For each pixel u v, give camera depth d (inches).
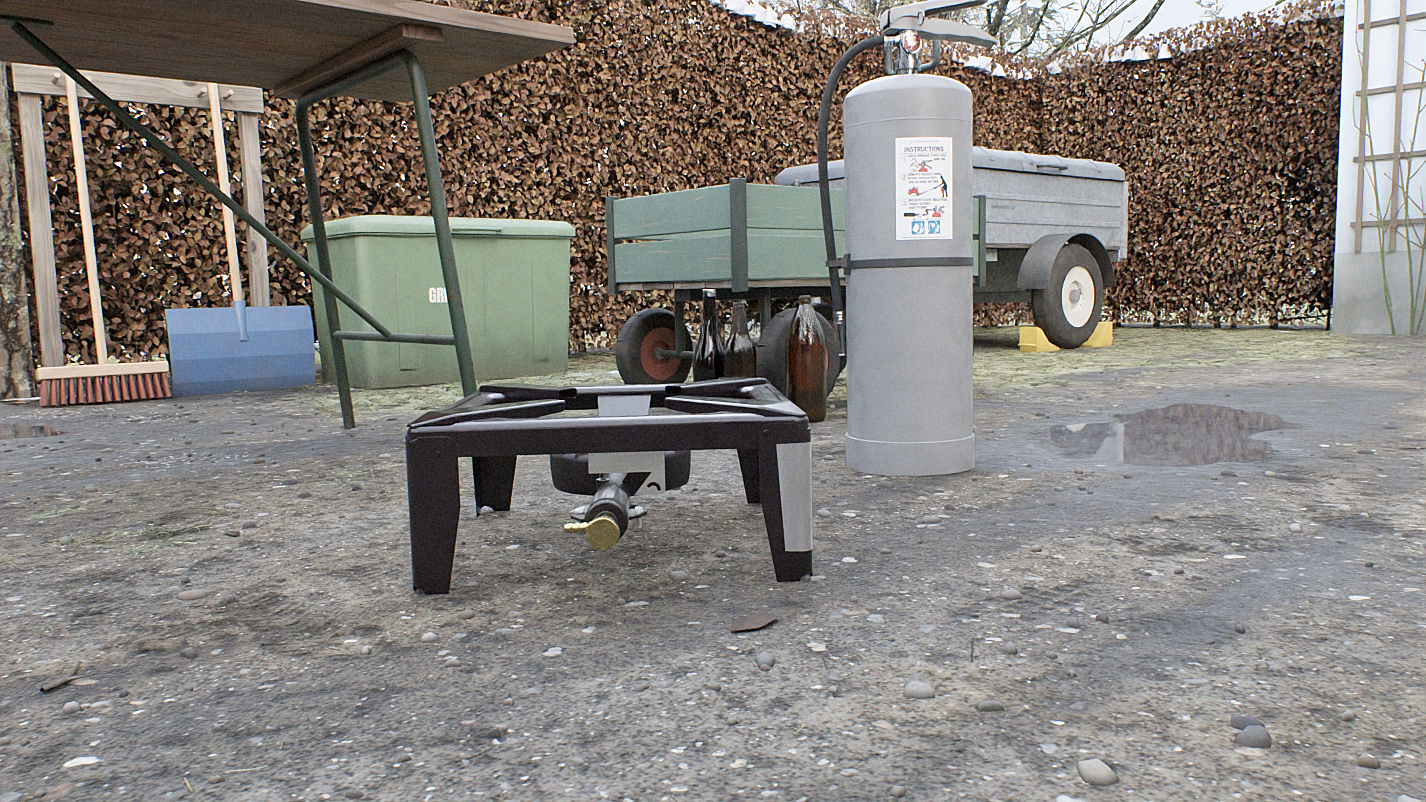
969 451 66.19
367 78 74.35
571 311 197.52
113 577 44.85
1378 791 23.79
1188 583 40.46
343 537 51.44
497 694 30.73
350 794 24.54
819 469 67.83
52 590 43.02
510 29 70.15
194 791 25.05
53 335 126.41
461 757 26.58
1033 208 184.54
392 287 134.52
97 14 63.23
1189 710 28.50
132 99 129.41
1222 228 239.72
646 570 44.09
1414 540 46.28
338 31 68.49
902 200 63.11
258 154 140.01
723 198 95.24
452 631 36.61
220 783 25.44
